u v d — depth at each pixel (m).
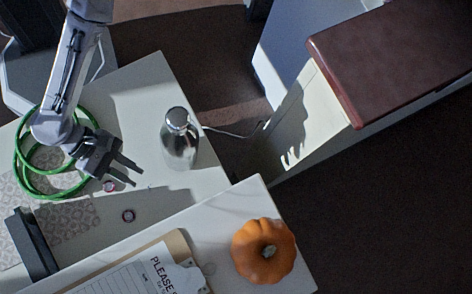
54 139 0.749
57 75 0.695
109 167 0.849
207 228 0.668
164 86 1.012
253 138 1.770
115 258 0.662
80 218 0.960
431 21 0.588
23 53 1.568
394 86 0.571
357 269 1.679
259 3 1.776
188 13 1.867
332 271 1.679
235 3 1.875
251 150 1.245
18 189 0.972
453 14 0.590
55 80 0.700
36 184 0.973
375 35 0.584
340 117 0.634
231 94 1.802
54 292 0.654
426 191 1.728
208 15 1.865
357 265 1.681
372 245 1.694
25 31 1.440
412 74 0.574
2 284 0.939
